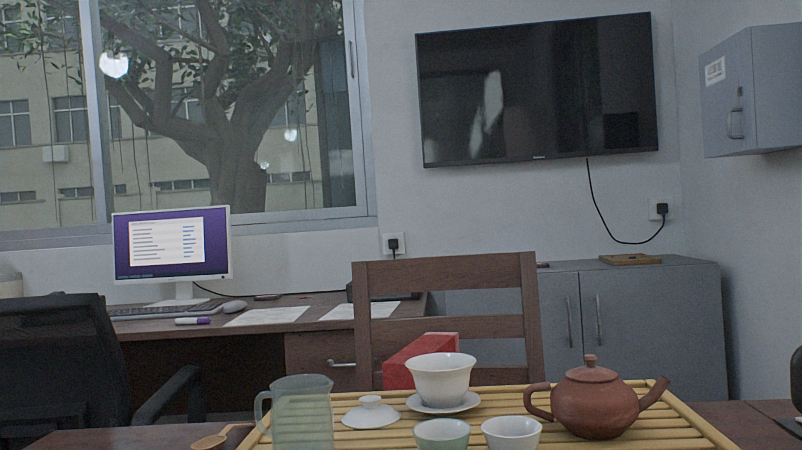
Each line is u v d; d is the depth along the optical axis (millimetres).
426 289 1341
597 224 2391
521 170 2408
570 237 2399
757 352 1869
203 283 2510
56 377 1440
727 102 1614
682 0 2247
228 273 2289
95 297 1376
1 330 1389
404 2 2428
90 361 1437
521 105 2331
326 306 2051
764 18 1709
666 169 2368
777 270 1725
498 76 2335
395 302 2026
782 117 1492
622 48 2300
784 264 1687
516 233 2414
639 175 2375
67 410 1445
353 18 2504
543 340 2009
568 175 2395
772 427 840
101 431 1013
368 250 2458
